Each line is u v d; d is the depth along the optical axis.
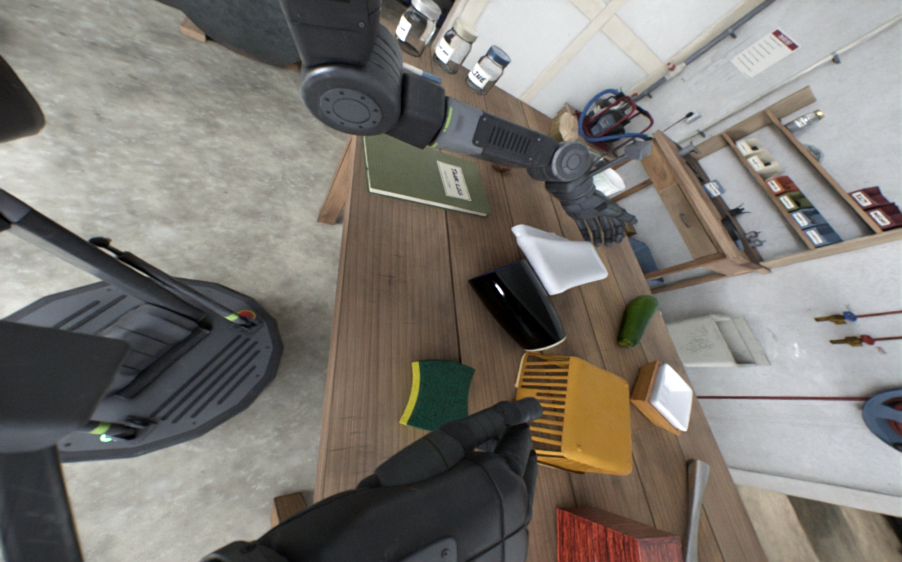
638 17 1.991
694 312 1.941
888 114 1.436
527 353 0.419
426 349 0.351
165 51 1.283
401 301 0.363
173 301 0.604
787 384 1.548
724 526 0.490
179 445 0.792
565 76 2.366
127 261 0.524
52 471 0.056
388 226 0.404
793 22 1.792
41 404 0.051
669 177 1.753
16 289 0.766
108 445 0.576
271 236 1.166
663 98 2.371
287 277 1.128
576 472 0.377
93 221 0.906
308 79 0.259
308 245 1.228
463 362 0.370
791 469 1.485
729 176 1.917
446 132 0.346
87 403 0.056
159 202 1.019
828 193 1.550
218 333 0.742
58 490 0.056
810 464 1.439
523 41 2.102
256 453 0.864
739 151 1.754
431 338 0.361
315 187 1.370
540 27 2.021
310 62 0.248
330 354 0.318
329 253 1.261
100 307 0.654
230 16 1.313
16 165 0.872
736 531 0.500
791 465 1.488
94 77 1.089
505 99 0.811
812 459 1.437
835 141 1.563
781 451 1.523
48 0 1.125
